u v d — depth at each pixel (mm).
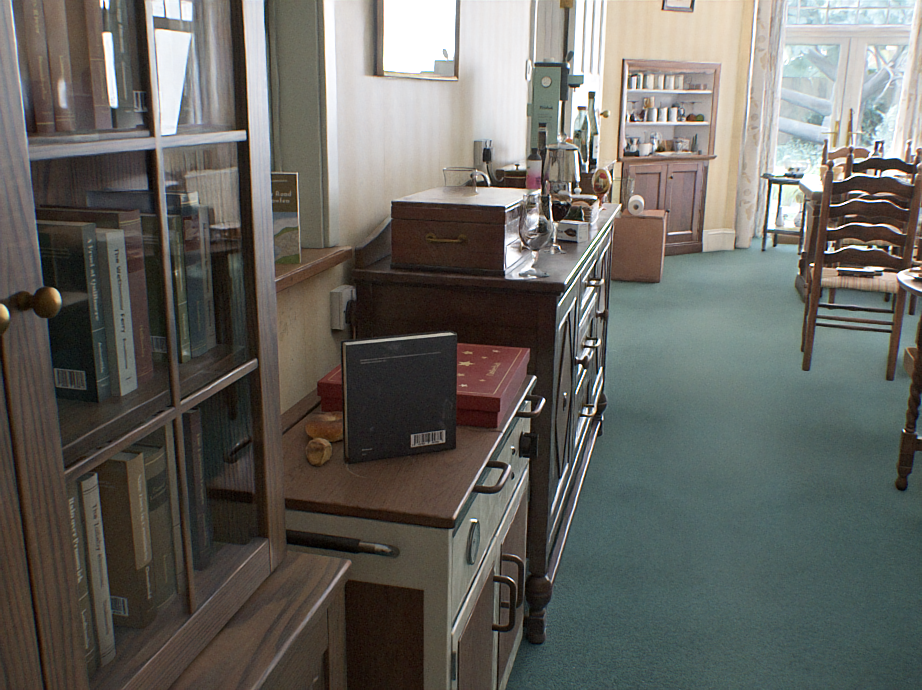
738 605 2416
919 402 3047
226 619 1023
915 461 3396
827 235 4318
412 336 1456
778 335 5174
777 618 2358
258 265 1032
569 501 2865
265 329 1063
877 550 2721
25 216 662
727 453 3448
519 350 1881
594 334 3010
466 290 2029
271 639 1001
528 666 2146
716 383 4290
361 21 2081
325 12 1839
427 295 2069
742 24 7561
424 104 2615
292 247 1770
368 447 1447
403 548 1302
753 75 7690
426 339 1439
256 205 1016
